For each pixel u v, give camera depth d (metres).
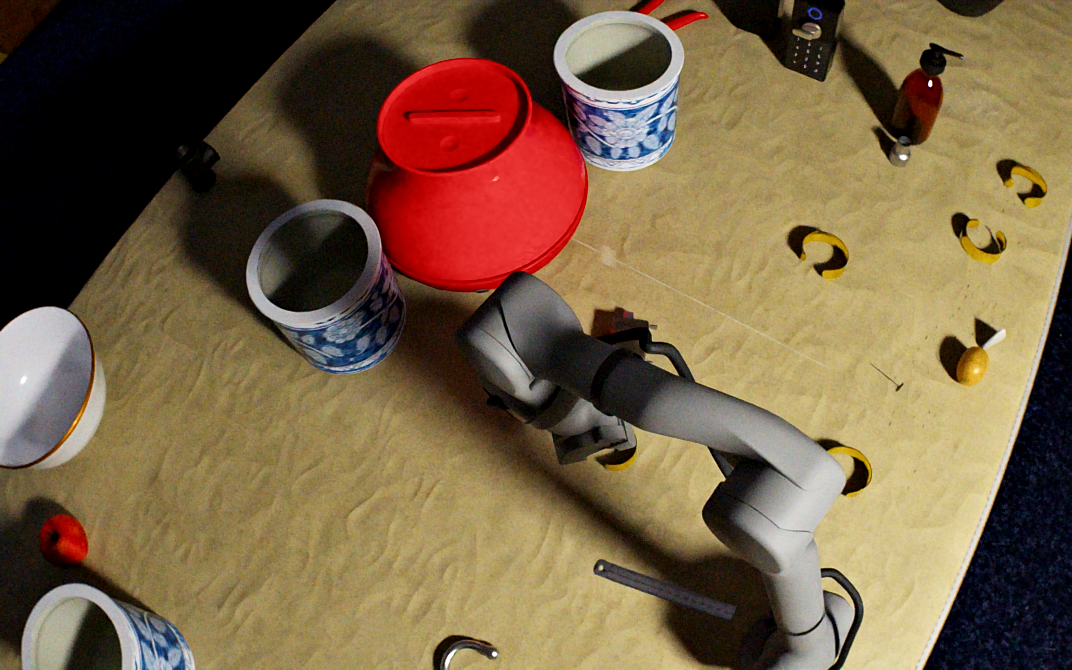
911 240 1.066
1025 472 1.705
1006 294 1.016
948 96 1.175
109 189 2.358
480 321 0.588
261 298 0.930
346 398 1.041
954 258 1.048
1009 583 1.597
